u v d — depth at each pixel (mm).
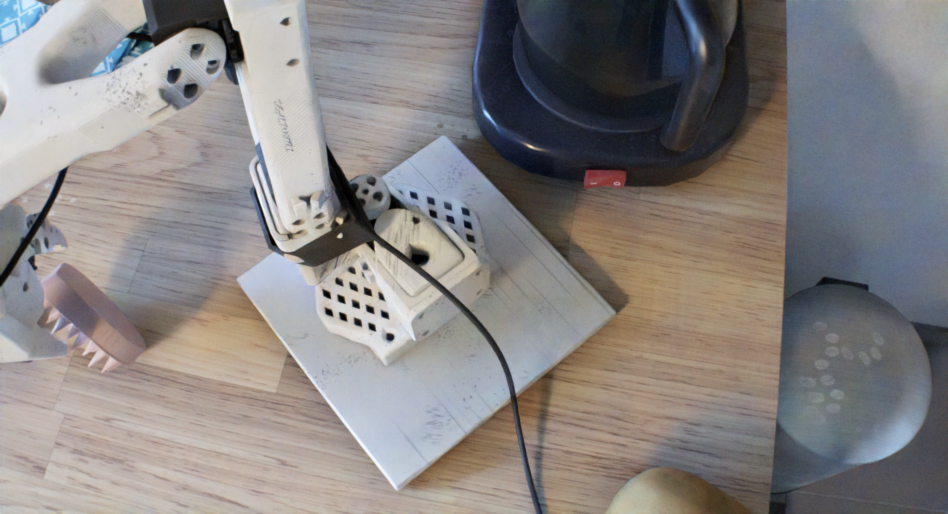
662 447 431
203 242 493
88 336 402
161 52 236
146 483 430
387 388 439
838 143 911
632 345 456
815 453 954
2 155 243
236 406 448
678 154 463
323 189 329
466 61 546
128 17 266
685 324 461
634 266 477
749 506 415
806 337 995
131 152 524
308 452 436
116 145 255
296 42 254
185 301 476
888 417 947
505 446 434
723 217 489
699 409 439
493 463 431
